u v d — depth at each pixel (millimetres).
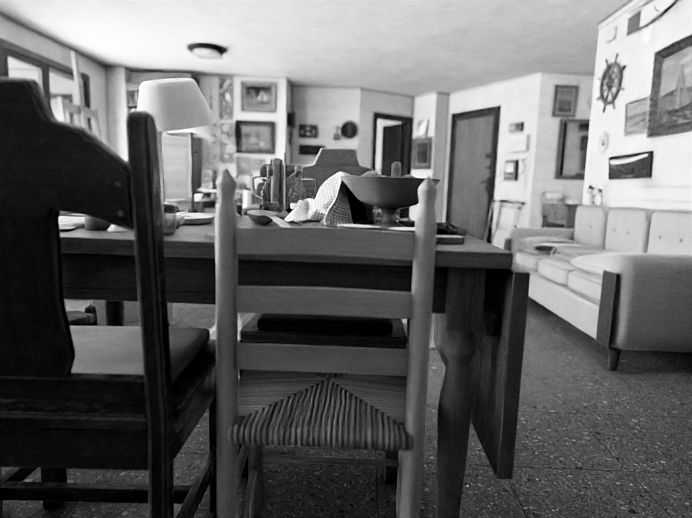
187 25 4846
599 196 4131
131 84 6574
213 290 928
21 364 805
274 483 1388
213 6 4309
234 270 797
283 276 921
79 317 1457
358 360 805
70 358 806
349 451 1571
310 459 1206
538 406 1956
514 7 4082
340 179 1345
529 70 6089
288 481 1399
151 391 801
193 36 5196
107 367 942
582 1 3908
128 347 1068
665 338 2304
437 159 7698
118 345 1081
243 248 793
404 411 902
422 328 794
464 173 7433
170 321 3001
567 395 2075
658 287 2271
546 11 4144
